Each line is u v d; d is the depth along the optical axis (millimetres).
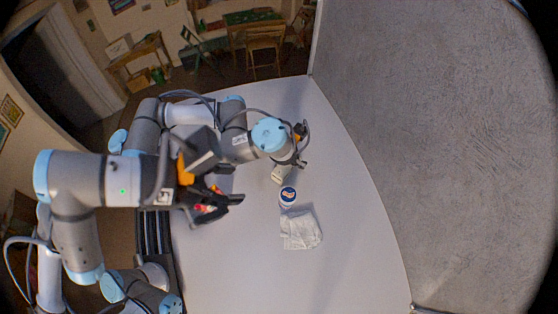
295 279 452
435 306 249
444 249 270
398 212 468
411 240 407
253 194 582
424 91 284
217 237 516
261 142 296
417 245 378
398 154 434
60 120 1879
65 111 1506
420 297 327
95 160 125
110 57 1543
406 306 357
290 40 2647
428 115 294
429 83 261
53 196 80
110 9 1082
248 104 777
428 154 321
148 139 294
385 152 493
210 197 234
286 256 487
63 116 1878
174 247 494
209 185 599
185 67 2254
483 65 109
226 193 585
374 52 397
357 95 558
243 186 596
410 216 412
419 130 335
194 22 1996
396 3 233
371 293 407
